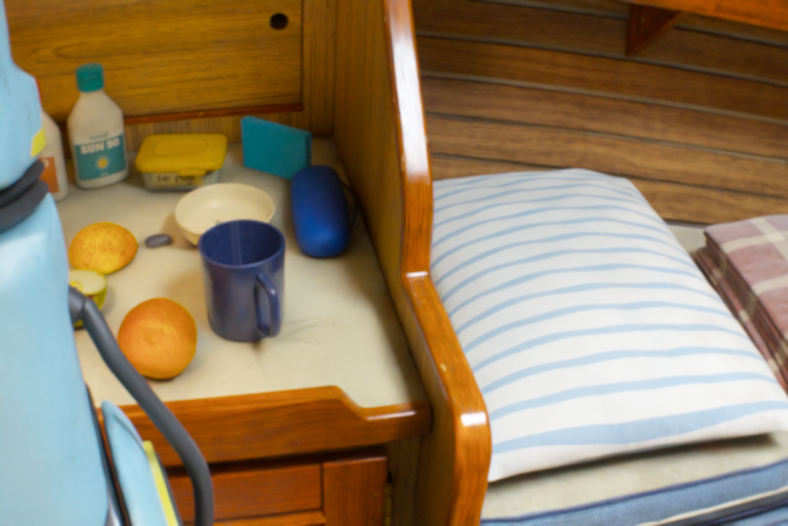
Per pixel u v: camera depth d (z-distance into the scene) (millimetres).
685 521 825
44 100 1014
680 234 1174
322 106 1102
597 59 1176
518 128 1236
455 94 1226
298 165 1011
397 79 741
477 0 1164
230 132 1092
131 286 835
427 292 752
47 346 169
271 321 730
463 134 1249
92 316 208
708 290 899
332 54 1063
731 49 1139
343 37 989
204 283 753
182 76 1047
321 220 886
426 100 1234
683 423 773
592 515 777
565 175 1072
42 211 191
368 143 893
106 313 797
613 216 971
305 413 679
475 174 1271
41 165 195
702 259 1075
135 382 214
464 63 1204
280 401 668
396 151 767
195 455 229
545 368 777
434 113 1249
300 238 880
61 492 176
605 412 759
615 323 812
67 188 971
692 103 1188
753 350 836
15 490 170
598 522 781
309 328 799
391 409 710
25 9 938
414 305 738
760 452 825
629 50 1138
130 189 994
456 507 662
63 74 1002
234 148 1092
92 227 858
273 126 1003
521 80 1206
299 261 888
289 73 1081
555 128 1239
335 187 941
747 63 1145
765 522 886
